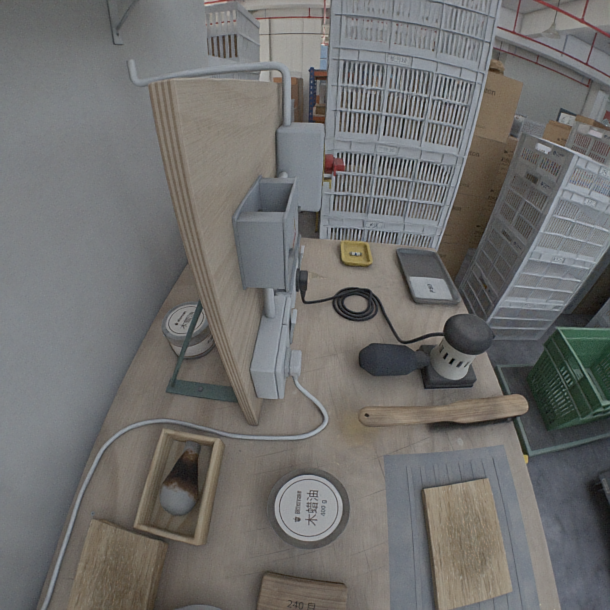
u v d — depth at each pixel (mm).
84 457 360
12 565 168
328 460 385
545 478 896
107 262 445
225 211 219
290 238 277
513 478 334
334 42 689
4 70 162
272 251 260
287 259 267
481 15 542
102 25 275
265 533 301
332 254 796
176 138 130
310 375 501
